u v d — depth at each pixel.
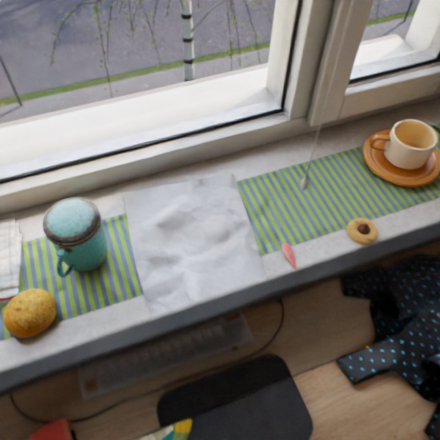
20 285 0.701
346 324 0.502
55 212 0.634
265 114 0.862
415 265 0.422
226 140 0.839
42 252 0.737
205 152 0.844
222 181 0.825
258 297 0.354
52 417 0.389
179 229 0.762
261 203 0.800
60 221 0.624
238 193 0.809
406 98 0.901
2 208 0.770
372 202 0.803
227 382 0.514
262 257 0.735
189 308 0.348
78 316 0.672
